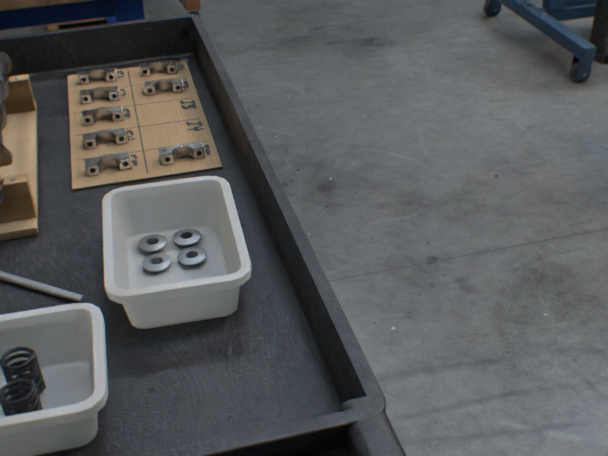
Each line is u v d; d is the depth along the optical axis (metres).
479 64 3.197
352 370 0.679
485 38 3.410
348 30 3.535
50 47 1.329
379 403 0.641
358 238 2.268
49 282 0.888
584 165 2.547
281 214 0.872
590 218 2.309
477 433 1.688
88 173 1.059
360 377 0.665
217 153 1.101
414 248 2.221
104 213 0.887
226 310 0.823
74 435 0.684
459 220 2.323
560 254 2.177
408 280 2.108
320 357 0.777
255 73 3.199
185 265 0.902
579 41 2.975
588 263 2.141
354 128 2.798
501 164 2.569
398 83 3.080
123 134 1.124
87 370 0.772
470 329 1.948
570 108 2.865
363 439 0.614
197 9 3.477
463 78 3.097
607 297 2.027
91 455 0.691
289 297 0.854
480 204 2.387
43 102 1.258
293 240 0.832
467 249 2.209
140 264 0.906
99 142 1.132
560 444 1.657
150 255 0.905
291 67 3.234
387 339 1.929
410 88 3.041
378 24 3.580
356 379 0.671
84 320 0.761
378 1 3.819
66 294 0.857
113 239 0.853
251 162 1.005
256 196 1.006
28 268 0.910
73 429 0.678
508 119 2.814
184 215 0.952
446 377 1.821
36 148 1.120
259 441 0.614
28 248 0.942
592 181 2.469
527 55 3.252
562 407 1.738
